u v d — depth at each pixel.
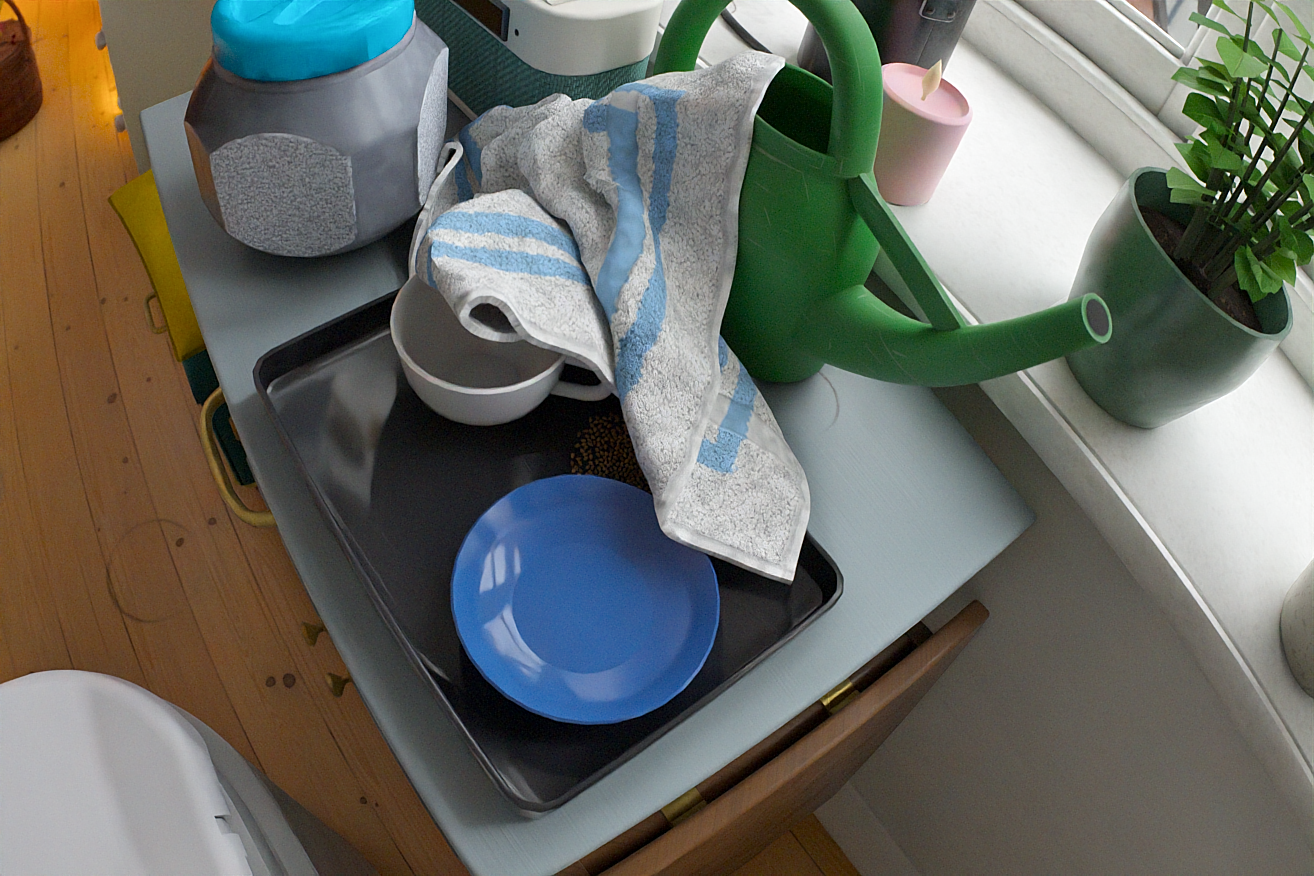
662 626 0.377
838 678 0.391
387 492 0.395
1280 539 0.433
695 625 0.372
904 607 0.418
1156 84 0.574
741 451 0.411
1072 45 0.627
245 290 0.451
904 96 0.481
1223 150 0.338
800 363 0.463
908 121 0.463
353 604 0.367
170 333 0.794
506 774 0.334
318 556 0.376
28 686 0.401
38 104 1.584
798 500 0.405
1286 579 0.415
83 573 1.057
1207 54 0.514
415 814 0.997
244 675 1.045
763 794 0.411
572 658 0.363
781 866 1.042
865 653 0.400
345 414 0.413
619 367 0.383
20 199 1.428
